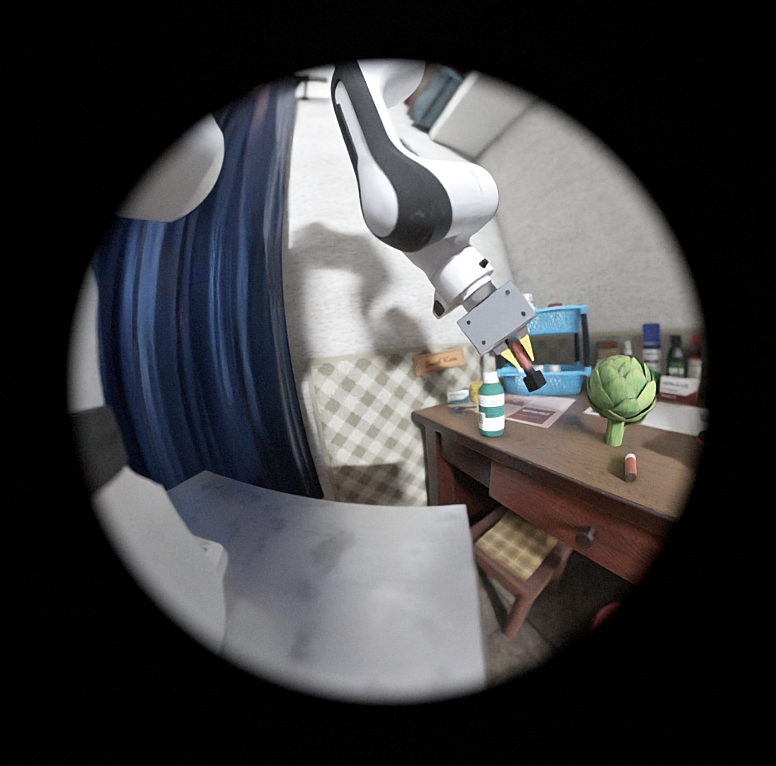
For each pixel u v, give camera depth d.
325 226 0.481
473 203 0.151
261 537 0.128
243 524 0.141
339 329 0.528
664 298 0.240
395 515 0.159
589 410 0.319
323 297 0.505
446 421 0.451
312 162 0.428
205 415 0.356
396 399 0.596
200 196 0.082
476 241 0.681
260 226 0.311
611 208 0.286
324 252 0.491
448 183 0.127
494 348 0.272
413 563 0.106
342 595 0.083
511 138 0.445
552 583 0.367
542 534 0.425
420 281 0.602
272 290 0.378
